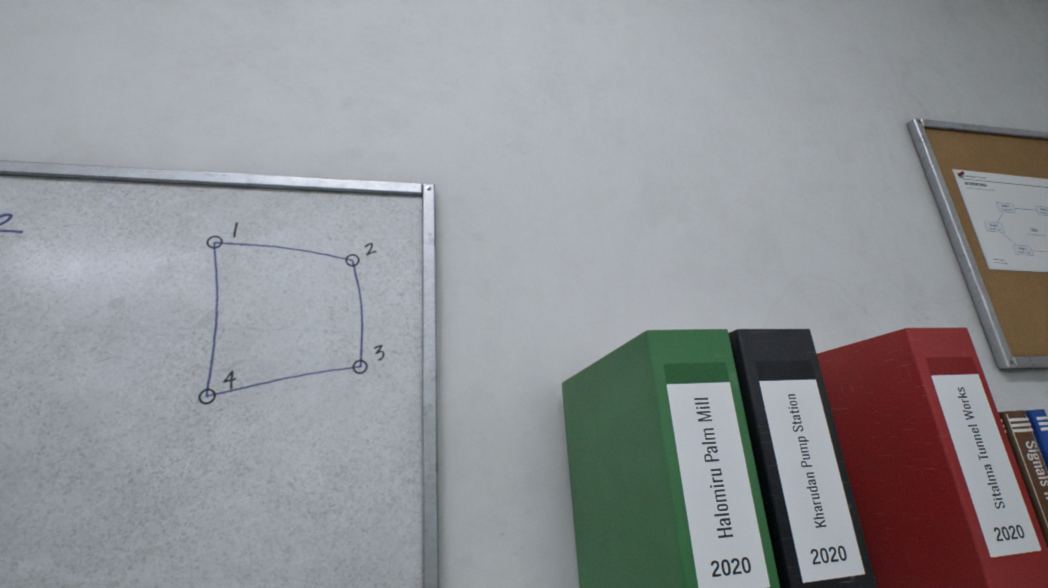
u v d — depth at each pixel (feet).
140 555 1.706
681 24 3.198
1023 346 2.841
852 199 3.002
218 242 2.104
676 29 3.173
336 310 2.113
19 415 1.766
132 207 2.080
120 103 2.261
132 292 1.973
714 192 2.801
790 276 2.718
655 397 1.346
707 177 2.826
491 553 1.970
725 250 2.685
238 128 2.339
